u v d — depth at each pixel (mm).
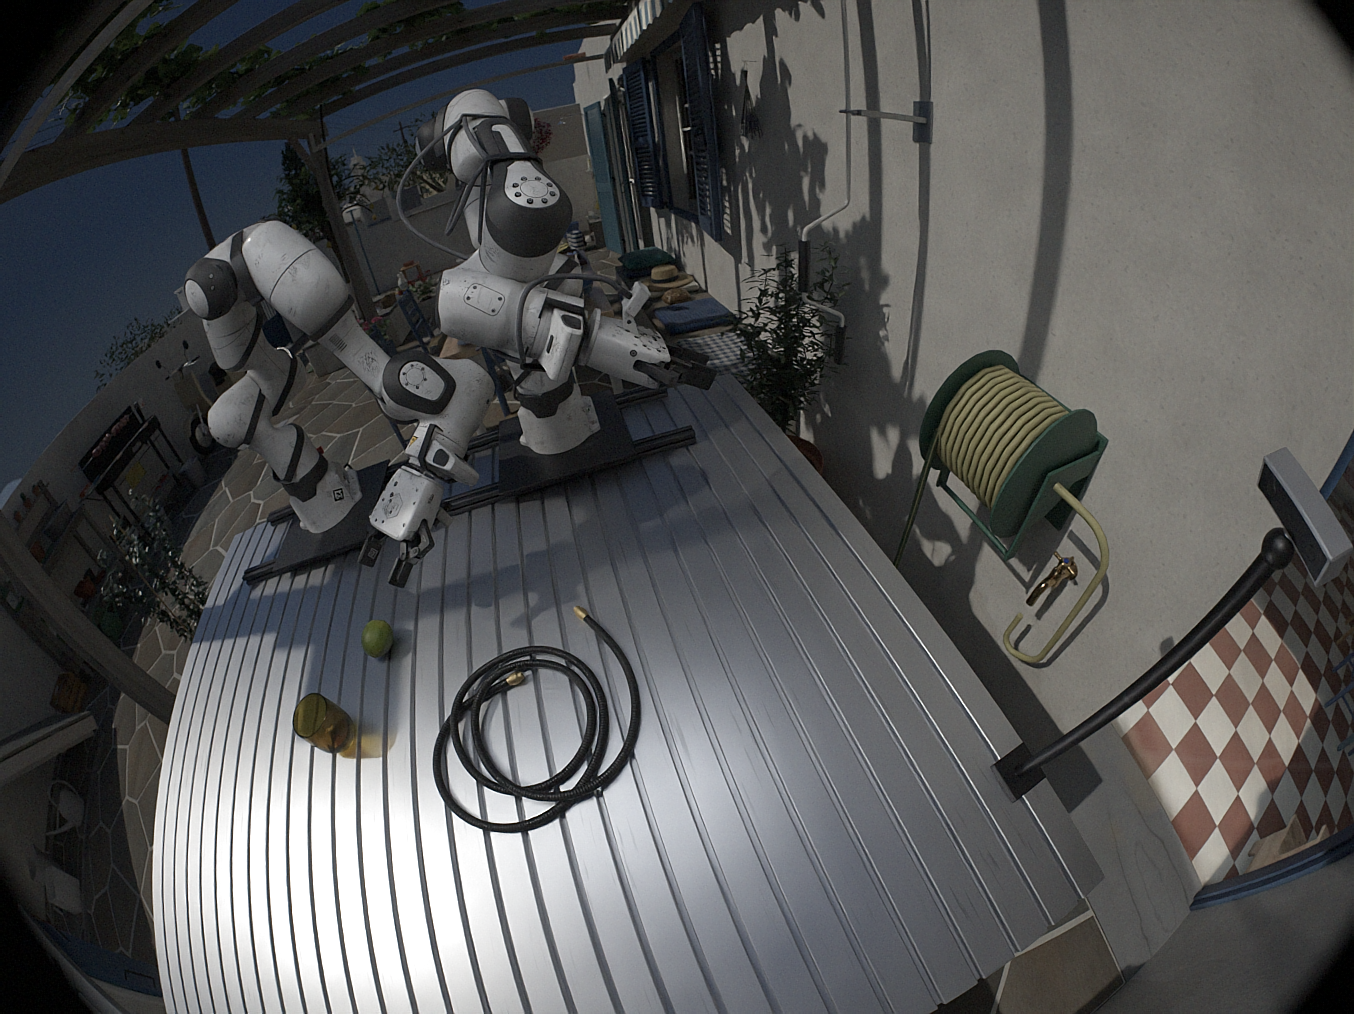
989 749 481
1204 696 1009
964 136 735
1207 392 441
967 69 619
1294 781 524
